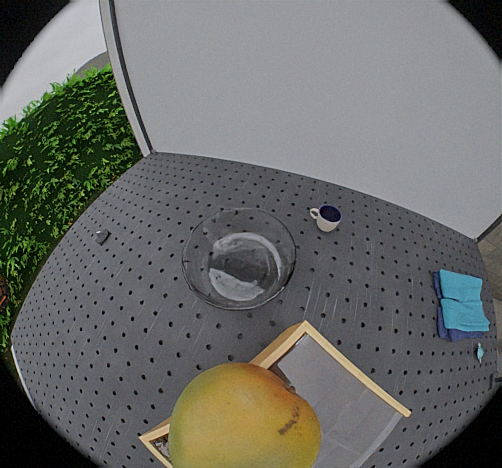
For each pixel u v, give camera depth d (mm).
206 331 296
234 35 301
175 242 436
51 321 223
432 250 391
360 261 391
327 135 468
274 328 303
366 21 167
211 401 69
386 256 394
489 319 175
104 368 200
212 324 307
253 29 277
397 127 343
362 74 285
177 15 247
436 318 257
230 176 621
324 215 463
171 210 514
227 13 243
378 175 485
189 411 62
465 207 353
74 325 245
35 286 274
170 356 254
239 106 495
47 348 163
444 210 421
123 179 663
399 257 388
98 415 111
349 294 339
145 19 245
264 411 64
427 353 208
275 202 528
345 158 500
